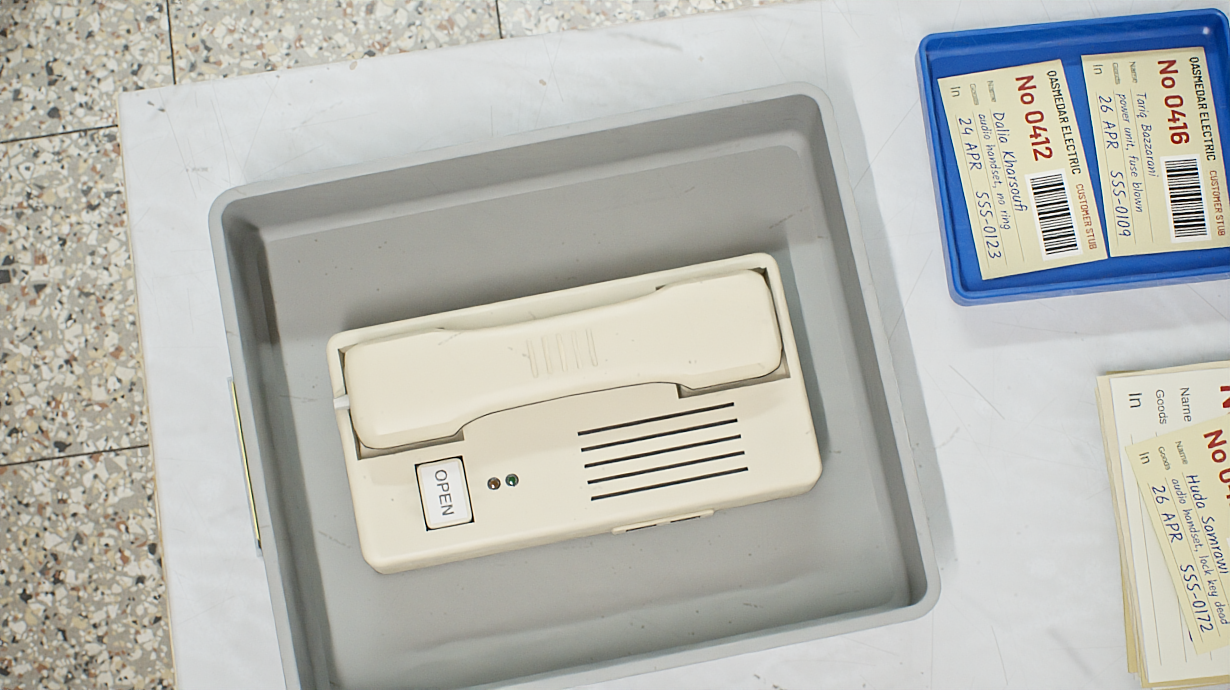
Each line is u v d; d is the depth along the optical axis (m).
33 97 2.016
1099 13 1.063
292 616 0.959
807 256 1.035
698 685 0.996
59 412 1.955
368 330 0.991
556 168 1.033
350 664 0.995
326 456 1.015
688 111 0.990
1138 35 1.057
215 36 2.028
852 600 1.001
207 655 0.998
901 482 0.966
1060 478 1.016
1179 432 1.002
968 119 1.046
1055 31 1.047
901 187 1.045
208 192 1.044
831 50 1.059
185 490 1.014
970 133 1.044
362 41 2.027
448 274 1.032
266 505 0.953
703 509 0.992
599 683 0.996
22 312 1.973
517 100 1.053
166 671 1.907
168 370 1.026
